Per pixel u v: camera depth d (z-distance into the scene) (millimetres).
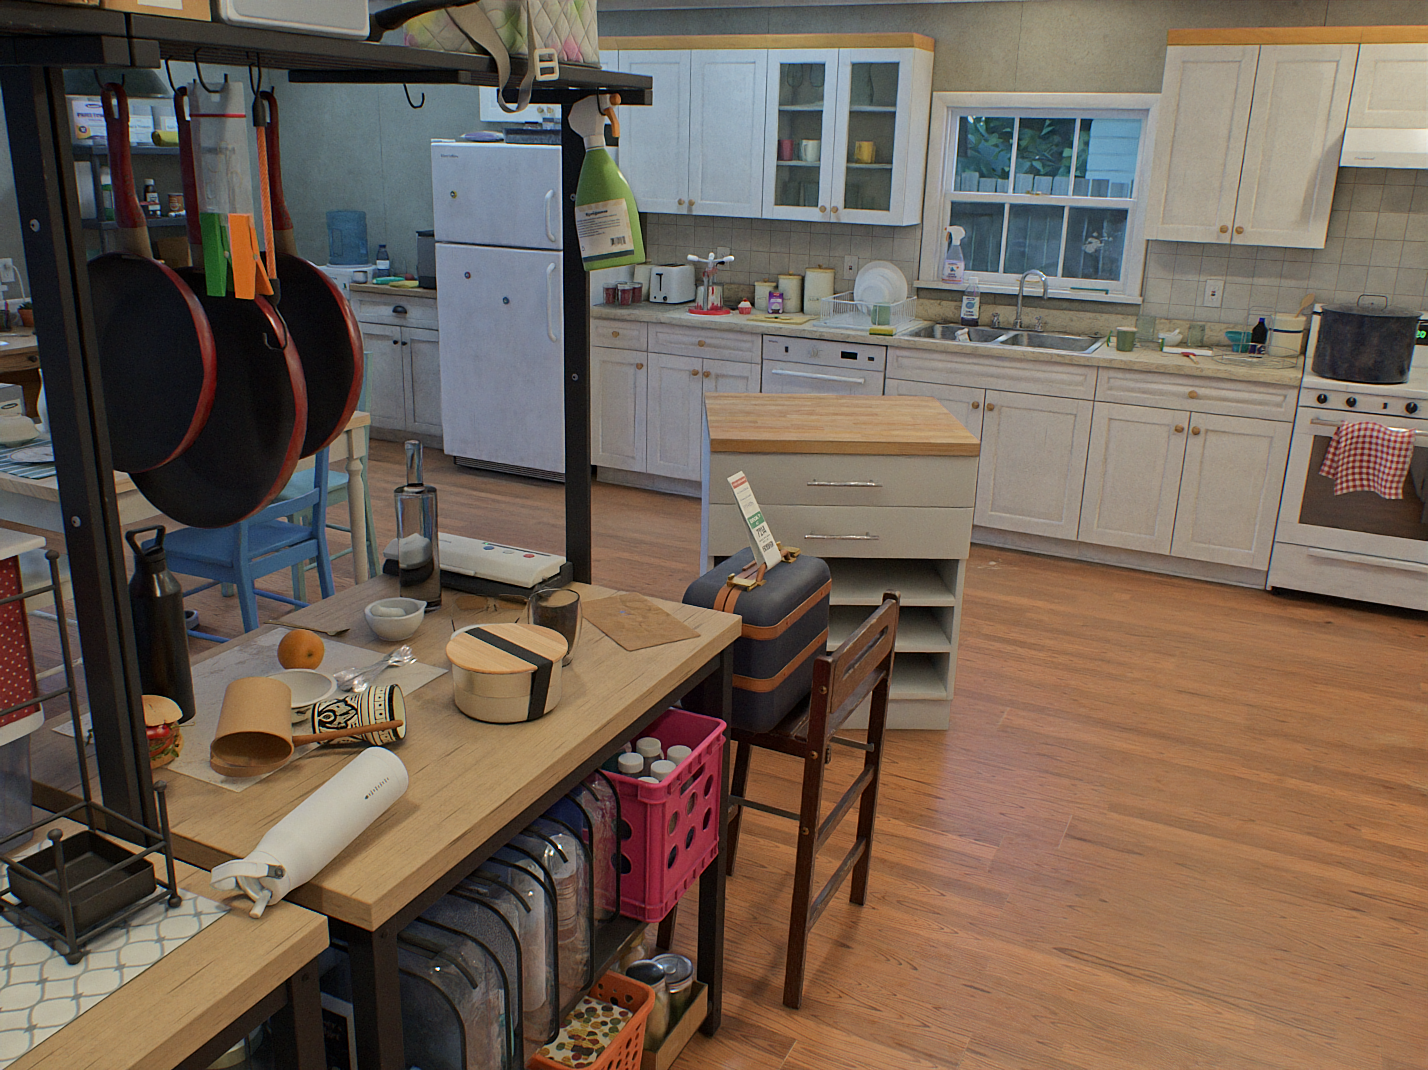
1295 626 4652
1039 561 5310
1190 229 5002
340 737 1646
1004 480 5325
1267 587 4948
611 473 6327
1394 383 4601
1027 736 3724
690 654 2029
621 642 2064
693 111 5830
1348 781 3506
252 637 2050
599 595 2280
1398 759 3643
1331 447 4637
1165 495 5037
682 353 5866
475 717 1771
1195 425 4913
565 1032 2056
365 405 4633
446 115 6818
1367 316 4493
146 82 3610
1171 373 4902
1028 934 2785
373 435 7129
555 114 6164
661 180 6000
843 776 3460
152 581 1676
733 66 5690
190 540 3892
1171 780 3486
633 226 1999
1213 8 5028
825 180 5631
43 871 1339
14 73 1204
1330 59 4632
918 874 3004
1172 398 4928
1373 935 2814
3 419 3707
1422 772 3569
